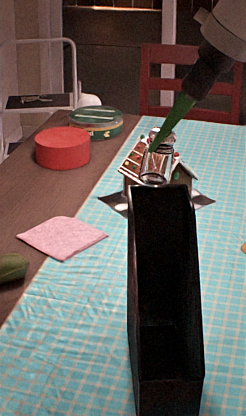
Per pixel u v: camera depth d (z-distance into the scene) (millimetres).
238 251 1378
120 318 1164
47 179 1708
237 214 1533
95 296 1227
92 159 1832
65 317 1165
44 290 1242
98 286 1258
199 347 880
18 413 936
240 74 2332
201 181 1701
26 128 3933
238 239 1425
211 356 1065
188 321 983
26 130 3940
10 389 985
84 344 1095
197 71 724
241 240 1421
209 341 1103
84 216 1520
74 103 3147
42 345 1090
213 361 1053
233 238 1429
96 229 1456
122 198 1600
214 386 997
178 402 873
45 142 1763
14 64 3705
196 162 1816
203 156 1856
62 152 1737
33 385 996
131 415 939
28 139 1976
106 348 1086
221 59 724
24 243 1406
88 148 1794
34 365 1041
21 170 1762
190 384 855
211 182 1696
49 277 1284
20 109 3109
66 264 1329
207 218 1514
